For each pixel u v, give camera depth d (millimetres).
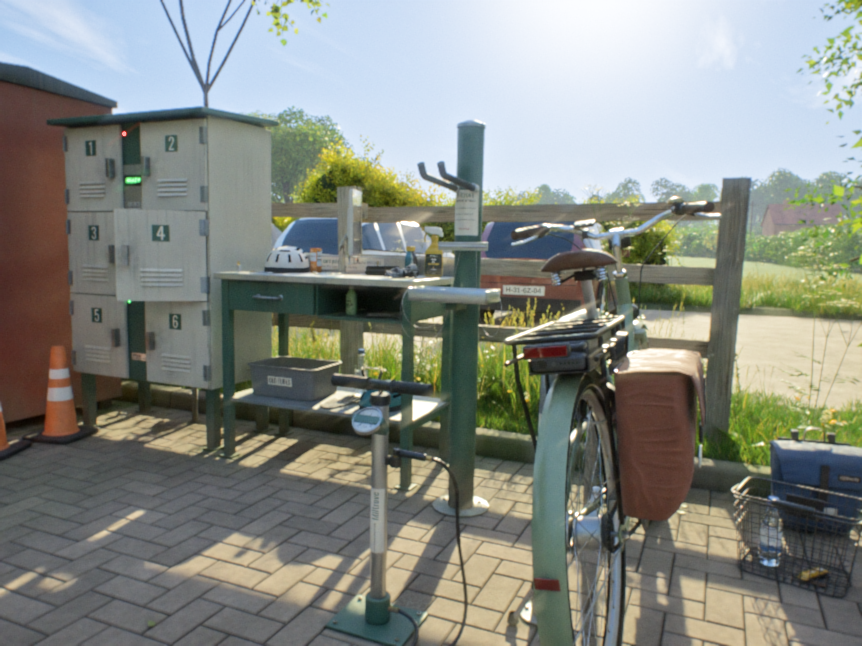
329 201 16970
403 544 2199
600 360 1289
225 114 3022
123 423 3614
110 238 3259
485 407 3701
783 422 3500
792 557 2164
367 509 2486
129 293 2967
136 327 3277
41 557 2053
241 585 1910
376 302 3175
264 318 3443
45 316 3507
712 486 2774
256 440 3358
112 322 3308
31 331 3441
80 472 2822
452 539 2253
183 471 2865
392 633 1670
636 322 2448
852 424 3329
